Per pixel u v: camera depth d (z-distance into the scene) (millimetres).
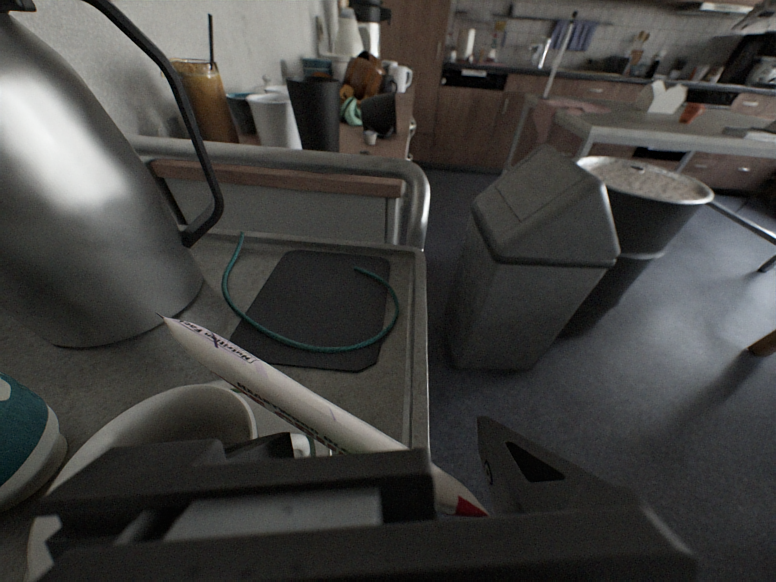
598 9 2522
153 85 492
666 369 1289
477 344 1087
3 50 148
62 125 169
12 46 152
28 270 182
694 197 978
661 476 955
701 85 2395
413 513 59
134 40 181
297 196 510
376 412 214
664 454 1009
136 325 243
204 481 60
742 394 1216
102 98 414
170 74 198
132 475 63
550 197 728
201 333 109
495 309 946
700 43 2629
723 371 1301
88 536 60
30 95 156
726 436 1073
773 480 968
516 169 910
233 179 488
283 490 57
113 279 214
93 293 210
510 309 946
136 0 450
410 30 2294
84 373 222
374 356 248
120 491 59
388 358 250
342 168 340
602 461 978
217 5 628
